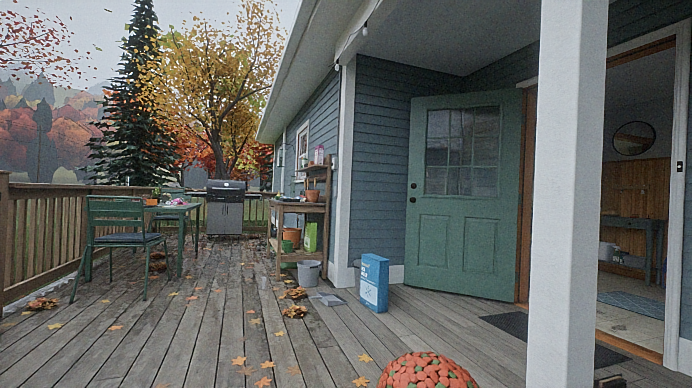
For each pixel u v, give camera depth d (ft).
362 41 8.415
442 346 6.404
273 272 11.670
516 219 9.160
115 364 5.270
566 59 2.785
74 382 4.752
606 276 13.372
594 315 2.800
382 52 10.100
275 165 29.232
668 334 5.955
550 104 2.911
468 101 9.802
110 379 4.859
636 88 11.846
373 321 7.523
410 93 11.015
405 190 10.964
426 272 10.250
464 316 8.097
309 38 9.706
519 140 9.170
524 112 9.360
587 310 2.764
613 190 14.169
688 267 5.765
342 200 10.053
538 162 3.003
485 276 9.486
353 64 10.131
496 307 8.888
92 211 8.090
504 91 9.369
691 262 5.737
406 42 9.380
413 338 6.711
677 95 5.976
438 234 10.115
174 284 9.728
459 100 9.919
